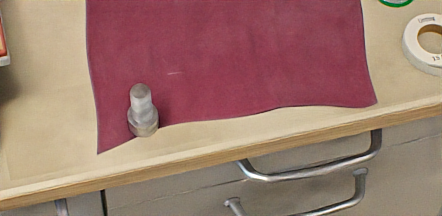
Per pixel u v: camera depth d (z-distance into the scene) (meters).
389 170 1.367
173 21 1.176
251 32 1.172
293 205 1.384
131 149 1.103
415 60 1.150
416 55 1.147
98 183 1.098
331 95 1.135
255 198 1.335
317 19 1.182
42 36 1.163
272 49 1.162
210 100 1.131
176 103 1.128
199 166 1.123
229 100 1.131
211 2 1.189
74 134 1.109
